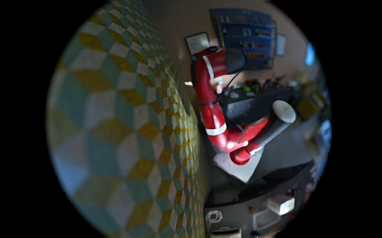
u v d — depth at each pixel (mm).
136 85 170
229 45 514
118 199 54
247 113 894
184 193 242
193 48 563
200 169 631
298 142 589
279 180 340
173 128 341
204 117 327
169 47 549
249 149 336
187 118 658
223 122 321
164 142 243
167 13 274
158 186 146
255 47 420
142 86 194
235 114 898
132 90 155
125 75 134
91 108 61
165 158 220
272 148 869
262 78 745
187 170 352
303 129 594
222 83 903
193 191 330
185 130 511
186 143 459
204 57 223
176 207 161
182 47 562
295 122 787
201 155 867
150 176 139
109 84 94
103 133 77
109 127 89
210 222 262
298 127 699
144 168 134
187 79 854
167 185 178
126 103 134
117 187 64
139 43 182
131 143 126
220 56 202
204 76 244
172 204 154
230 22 290
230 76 818
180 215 153
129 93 145
